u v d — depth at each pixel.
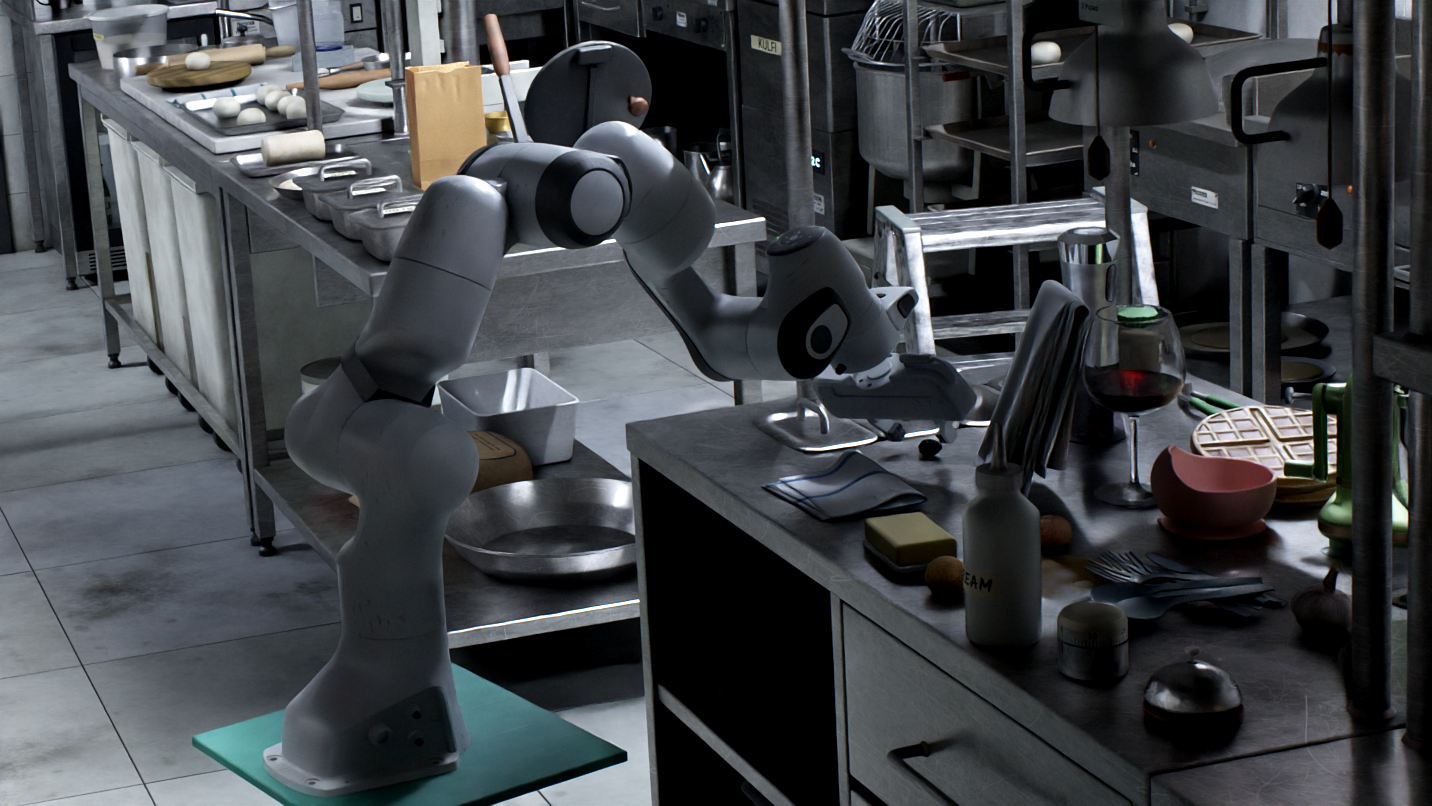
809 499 3.019
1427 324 2.173
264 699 4.850
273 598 5.369
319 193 4.771
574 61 4.507
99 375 7.225
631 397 6.524
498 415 5.335
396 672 2.769
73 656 5.158
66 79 8.156
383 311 2.758
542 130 4.560
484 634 4.552
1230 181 4.973
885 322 3.053
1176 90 2.809
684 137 8.698
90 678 5.037
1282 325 5.459
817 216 6.821
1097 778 2.357
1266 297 4.907
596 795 4.313
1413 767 2.224
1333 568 2.502
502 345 4.483
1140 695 2.422
